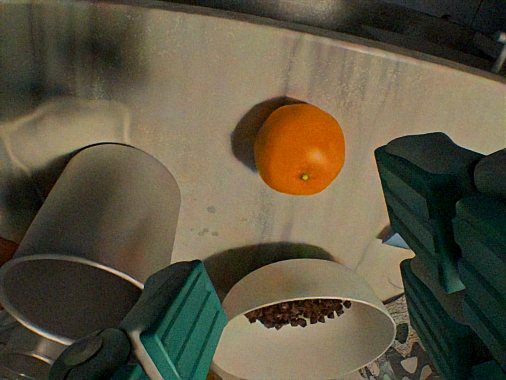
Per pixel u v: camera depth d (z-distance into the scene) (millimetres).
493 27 989
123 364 55
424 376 569
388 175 60
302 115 204
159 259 208
